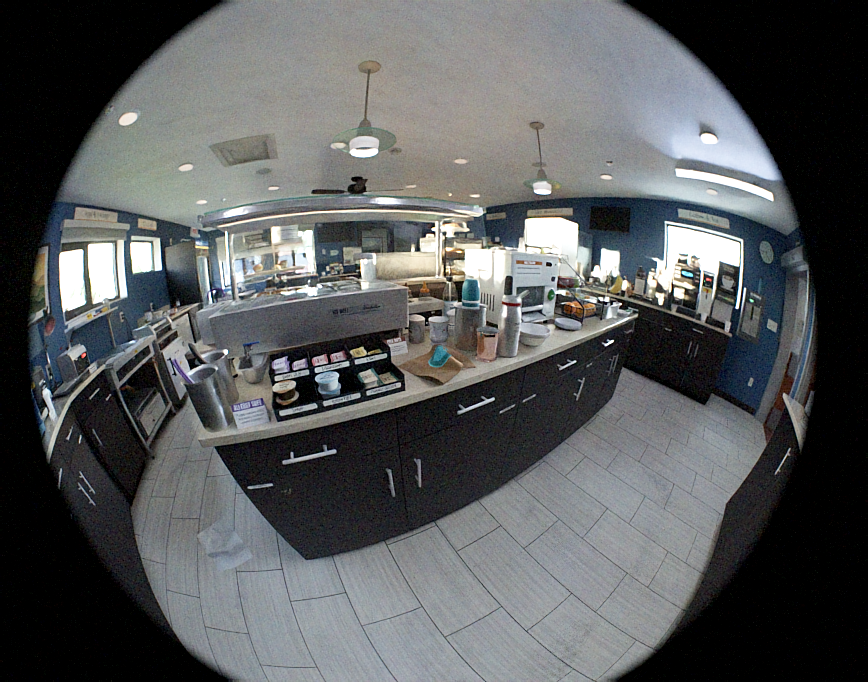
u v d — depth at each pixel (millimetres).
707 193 955
